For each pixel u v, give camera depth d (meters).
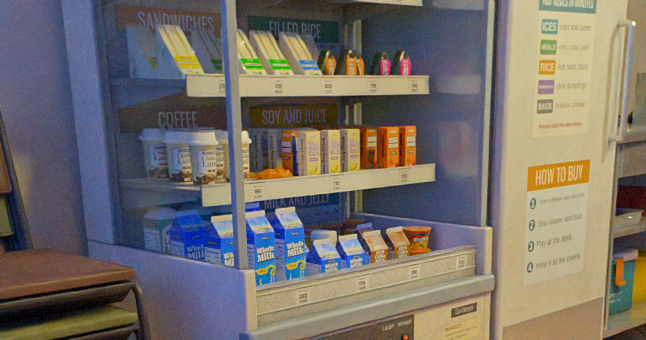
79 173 2.532
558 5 2.748
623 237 4.364
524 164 2.773
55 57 2.435
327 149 2.521
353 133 2.577
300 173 2.501
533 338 2.975
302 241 2.429
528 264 2.882
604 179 3.111
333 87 2.477
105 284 1.995
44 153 2.454
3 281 1.851
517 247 2.824
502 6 2.613
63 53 2.448
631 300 3.917
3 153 2.232
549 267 2.970
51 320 1.956
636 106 3.817
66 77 2.464
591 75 2.941
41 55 2.409
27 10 2.368
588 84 2.938
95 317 1.993
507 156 2.706
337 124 2.861
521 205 2.800
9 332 1.870
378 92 2.601
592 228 3.114
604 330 3.593
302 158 2.483
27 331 1.887
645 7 4.457
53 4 2.411
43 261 2.070
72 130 2.498
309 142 2.468
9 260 2.068
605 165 3.100
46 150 2.457
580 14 2.836
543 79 2.763
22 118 2.400
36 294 1.899
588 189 3.052
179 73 2.203
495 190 2.740
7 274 1.904
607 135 3.074
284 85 2.358
